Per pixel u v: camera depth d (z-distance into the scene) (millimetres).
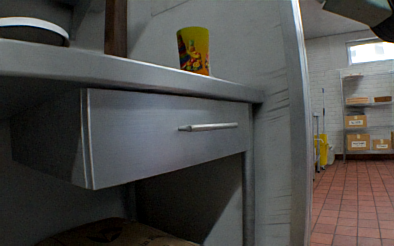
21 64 205
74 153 318
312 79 4304
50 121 378
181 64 539
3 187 694
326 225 1535
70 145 326
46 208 818
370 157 3667
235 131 607
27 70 210
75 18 911
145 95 371
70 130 324
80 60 260
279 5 687
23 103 394
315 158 2868
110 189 1068
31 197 774
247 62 772
